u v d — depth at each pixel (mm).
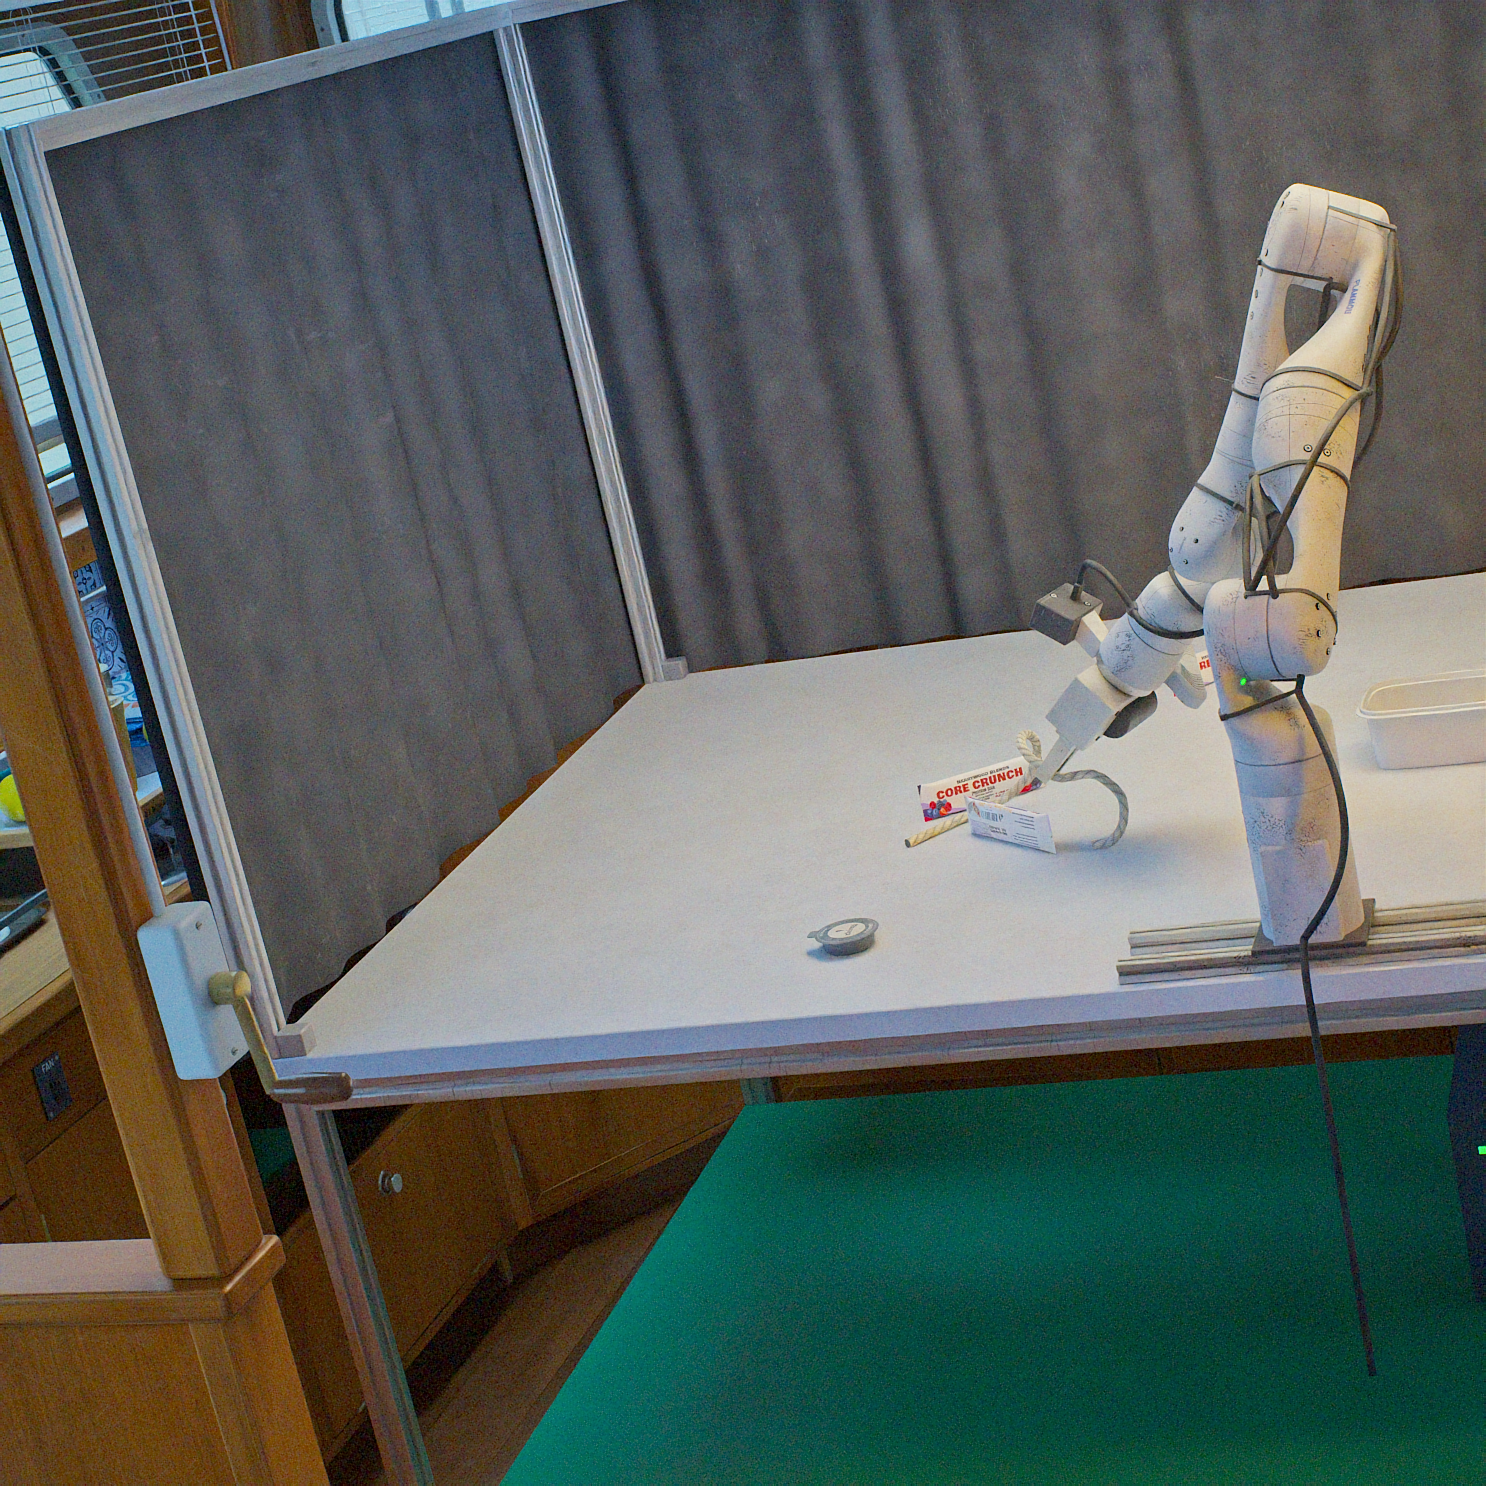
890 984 2737
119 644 4292
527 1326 4179
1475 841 2766
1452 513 3671
